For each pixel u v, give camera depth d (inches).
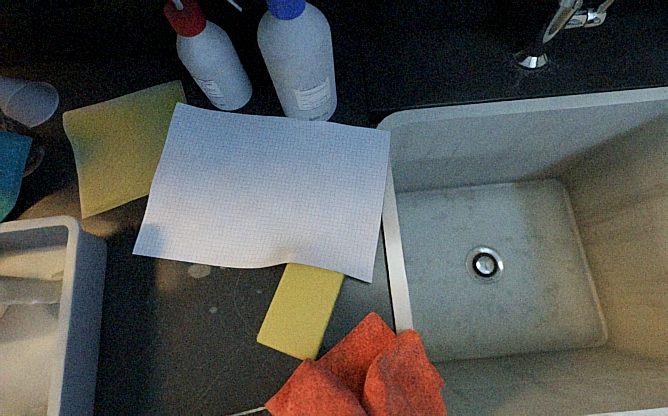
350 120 15.99
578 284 24.22
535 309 23.78
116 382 12.89
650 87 16.30
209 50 12.82
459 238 25.37
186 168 15.18
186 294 13.80
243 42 17.04
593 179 23.29
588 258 24.42
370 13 16.00
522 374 18.14
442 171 22.76
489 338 23.29
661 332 19.18
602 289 23.34
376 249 14.17
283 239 14.11
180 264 14.16
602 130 18.79
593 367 18.21
